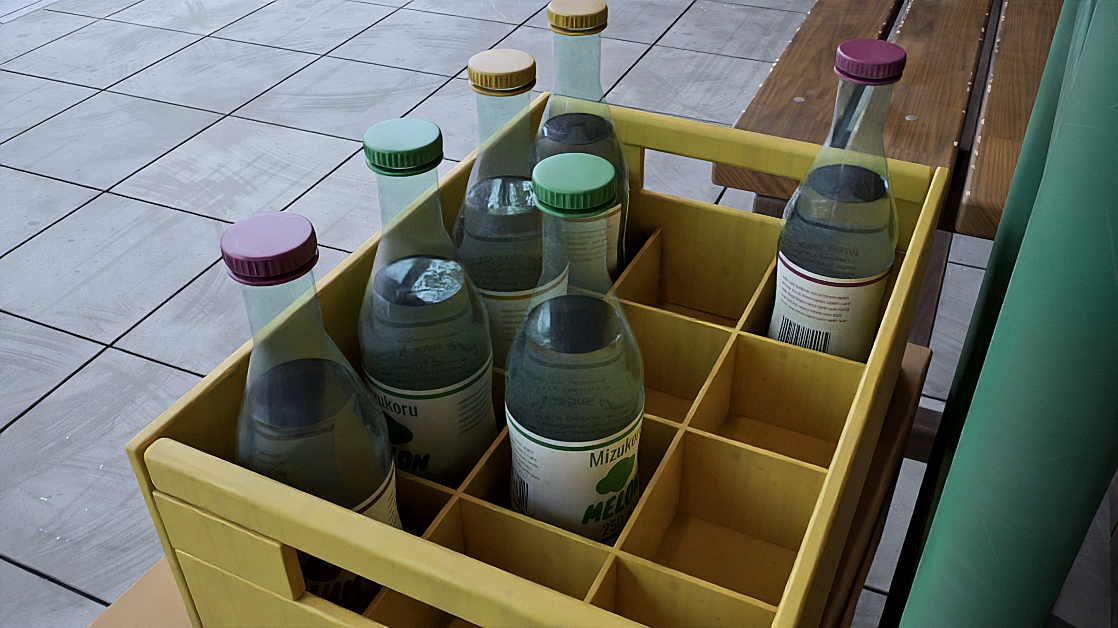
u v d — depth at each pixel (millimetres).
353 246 1399
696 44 1996
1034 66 807
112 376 1174
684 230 577
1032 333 145
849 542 466
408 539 303
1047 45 844
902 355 534
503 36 2047
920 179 491
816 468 421
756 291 529
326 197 1513
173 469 331
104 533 976
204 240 1419
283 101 1803
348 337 439
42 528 983
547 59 1943
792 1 2195
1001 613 175
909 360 574
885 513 627
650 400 540
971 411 164
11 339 1236
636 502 430
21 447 1077
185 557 364
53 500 1013
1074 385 144
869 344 506
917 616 192
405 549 299
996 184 649
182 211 1502
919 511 615
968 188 647
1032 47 840
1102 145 126
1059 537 162
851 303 480
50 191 1545
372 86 1851
